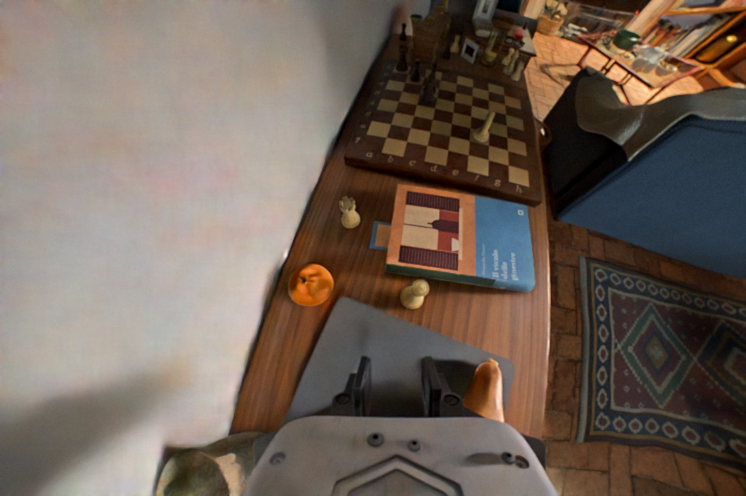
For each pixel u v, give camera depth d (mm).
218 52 129
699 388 947
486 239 311
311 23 220
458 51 553
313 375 273
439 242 308
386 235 327
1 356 71
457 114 416
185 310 166
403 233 311
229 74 147
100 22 74
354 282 318
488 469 58
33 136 66
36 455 84
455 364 281
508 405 266
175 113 117
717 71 2105
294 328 294
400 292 315
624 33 1626
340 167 388
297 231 349
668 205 814
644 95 2008
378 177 382
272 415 257
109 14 75
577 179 1073
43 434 84
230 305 225
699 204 747
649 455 845
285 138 252
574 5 2341
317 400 263
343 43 316
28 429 80
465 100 434
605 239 1267
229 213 196
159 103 105
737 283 1189
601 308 1105
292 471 60
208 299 191
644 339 1043
